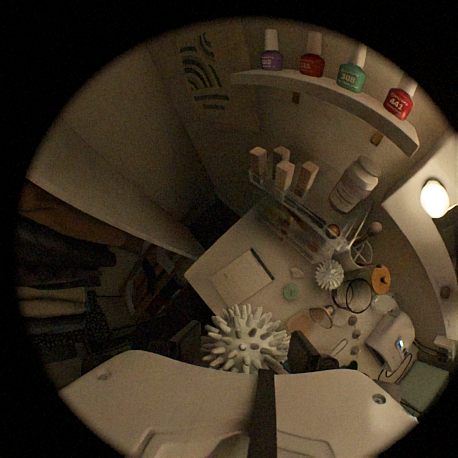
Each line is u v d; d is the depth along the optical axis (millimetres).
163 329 1072
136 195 506
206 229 1245
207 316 1072
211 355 86
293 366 77
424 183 69
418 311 210
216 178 921
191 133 561
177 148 624
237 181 704
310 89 65
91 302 563
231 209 1265
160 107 341
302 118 185
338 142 178
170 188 821
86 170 167
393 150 101
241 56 79
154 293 733
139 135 390
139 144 429
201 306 1096
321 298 339
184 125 520
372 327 295
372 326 295
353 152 170
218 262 388
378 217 225
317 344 310
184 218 1149
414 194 97
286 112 194
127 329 865
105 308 721
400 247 207
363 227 287
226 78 139
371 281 251
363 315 309
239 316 112
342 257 295
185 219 1168
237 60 89
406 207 122
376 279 248
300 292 349
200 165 860
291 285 342
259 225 400
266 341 90
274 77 70
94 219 206
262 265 366
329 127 164
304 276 357
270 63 68
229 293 359
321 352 287
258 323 98
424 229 106
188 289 1138
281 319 338
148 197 710
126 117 260
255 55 80
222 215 1260
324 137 192
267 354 78
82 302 281
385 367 226
